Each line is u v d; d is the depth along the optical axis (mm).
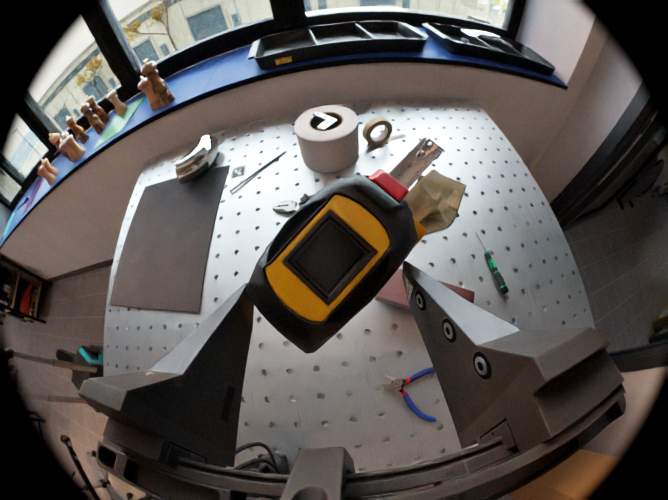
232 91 637
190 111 655
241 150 656
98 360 695
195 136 759
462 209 514
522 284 428
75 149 587
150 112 625
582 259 1182
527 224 493
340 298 83
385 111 682
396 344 411
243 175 609
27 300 1143
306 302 83
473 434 55
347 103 713
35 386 932
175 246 532
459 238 485
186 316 459
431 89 722
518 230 480
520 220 491
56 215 793
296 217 90
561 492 307
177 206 588
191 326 449
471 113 670
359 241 84
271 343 428
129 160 739
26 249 885
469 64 596
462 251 472
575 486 282
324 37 710
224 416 71
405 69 647
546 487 400
